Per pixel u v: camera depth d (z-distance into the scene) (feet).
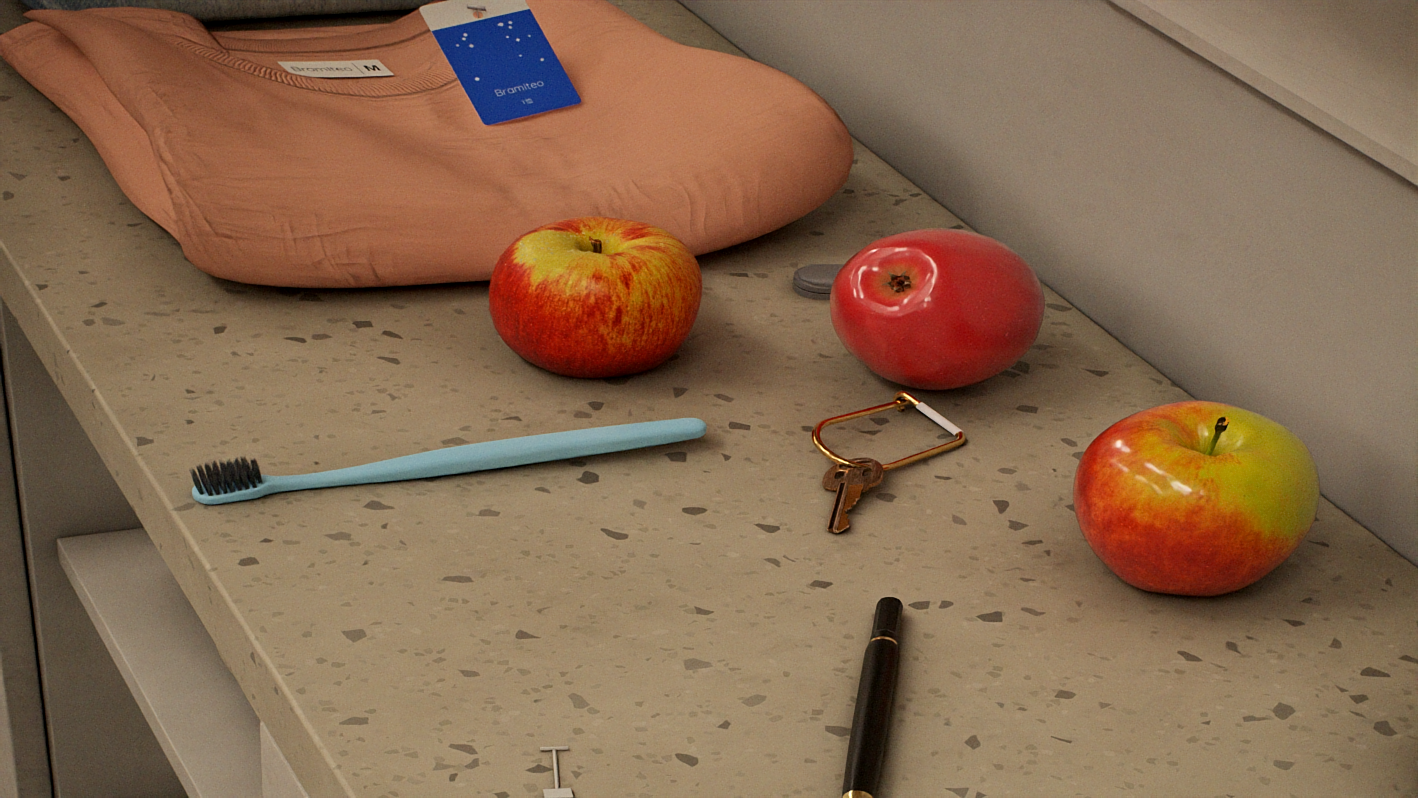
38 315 3.436
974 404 3.389
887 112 4.019
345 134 3.651
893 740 2.734
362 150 3.602
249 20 4.334
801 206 3.695
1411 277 3.015
